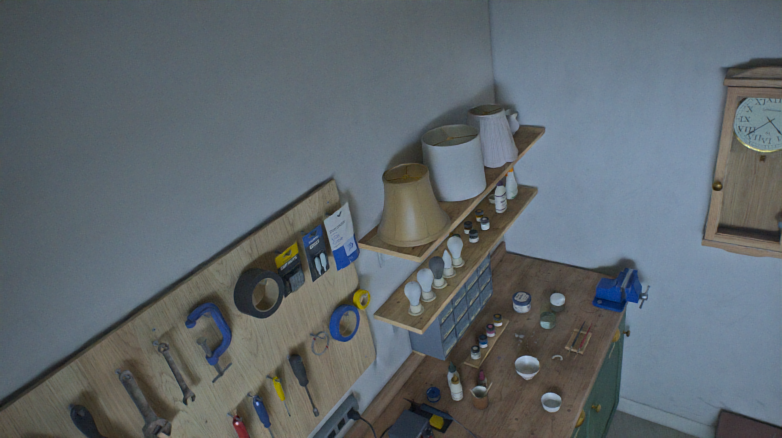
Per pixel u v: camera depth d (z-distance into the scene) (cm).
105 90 99.4
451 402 198.0
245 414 139.1
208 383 127.3
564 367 204.1
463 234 222.2
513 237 271.9
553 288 245.4
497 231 220.2
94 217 101.7
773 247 191.5
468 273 198.4
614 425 280.5
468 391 201.2
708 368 245.9
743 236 196.3
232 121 124.4
